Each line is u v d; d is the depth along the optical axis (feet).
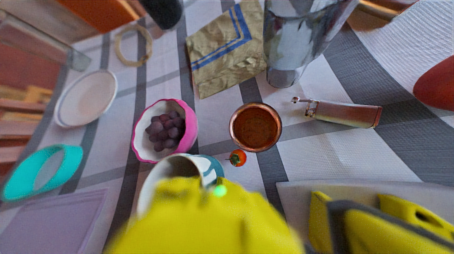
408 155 0.473
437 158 0.460
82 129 1.139
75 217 0.857
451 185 0.443
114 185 0.860
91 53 1.464
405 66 0.542
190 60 0.950
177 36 1.122
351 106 0.511
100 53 1.423
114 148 0.968
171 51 1.096
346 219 0.247
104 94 1.173
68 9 3.503
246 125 0.670
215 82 0.830
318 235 0.359
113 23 3.714
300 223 0.452
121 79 1.206
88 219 0.823
